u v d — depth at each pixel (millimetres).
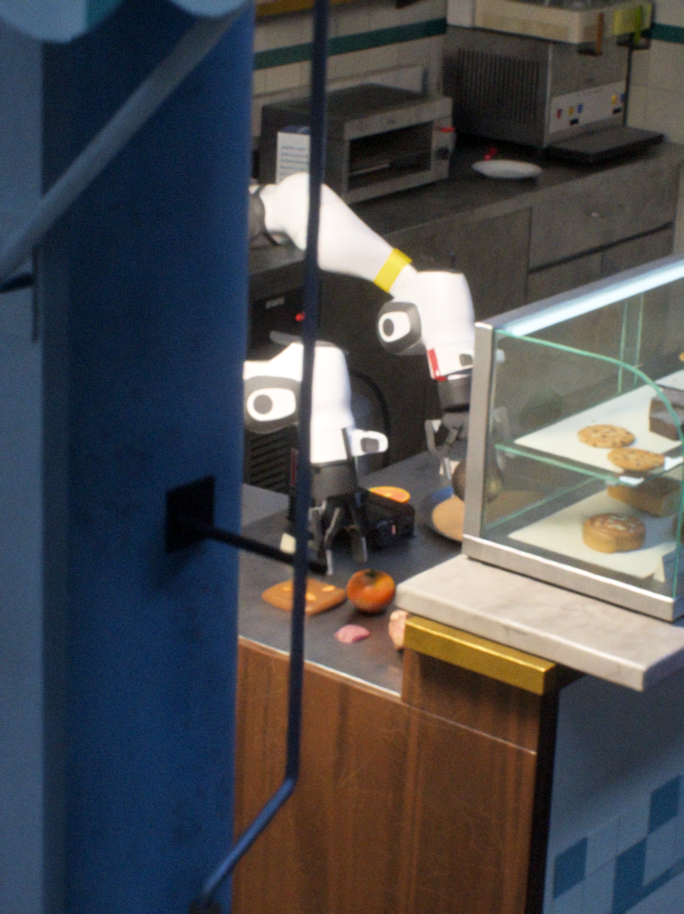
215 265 2185
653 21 7201
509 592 3490
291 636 2122
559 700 3431
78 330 2219
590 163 6947
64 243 2287
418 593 3483
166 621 2277
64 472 2364
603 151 6922
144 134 2124
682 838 3876
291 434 5763
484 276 6549
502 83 6992
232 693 2365
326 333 6042
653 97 7258
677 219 7307
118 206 2151
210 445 2240
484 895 3540
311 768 3696
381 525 4109
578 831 3596
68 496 2295
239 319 2233
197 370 2206
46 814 2465
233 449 2270
